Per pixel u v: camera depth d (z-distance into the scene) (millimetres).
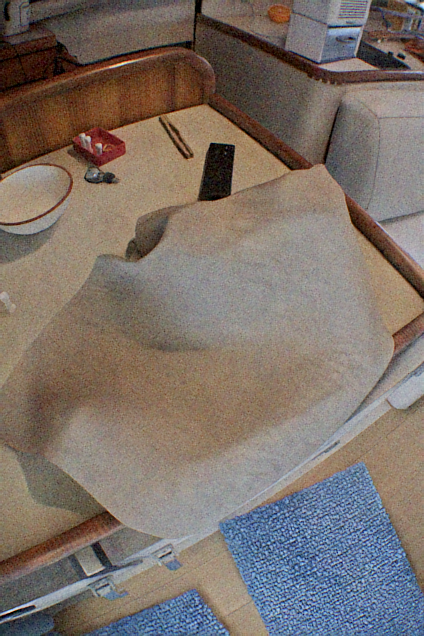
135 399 404
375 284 527
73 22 993
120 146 609
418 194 1177
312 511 1219
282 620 1030
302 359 442
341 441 1350
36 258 513
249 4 1251
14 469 378
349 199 573
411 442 1360
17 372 431
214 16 1244
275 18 1222
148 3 1067
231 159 611
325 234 416
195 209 419
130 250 527
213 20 1152
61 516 360
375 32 1249
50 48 811
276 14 1203
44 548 321
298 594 1078
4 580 302
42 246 524
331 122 1117
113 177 586
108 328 461
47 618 872
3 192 523
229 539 1167
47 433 352
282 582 1103
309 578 1102
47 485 375
